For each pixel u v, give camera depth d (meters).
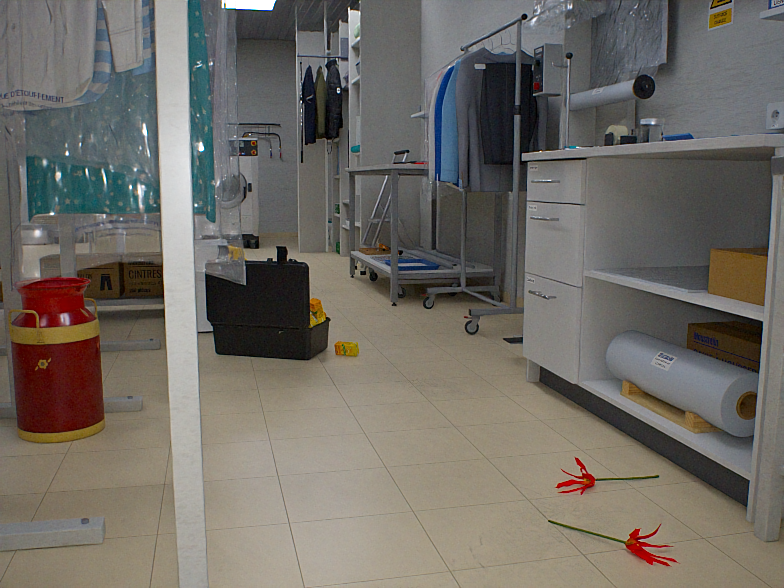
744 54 2.702
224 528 1.748
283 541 1.687
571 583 1.505
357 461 2.179
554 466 2.138
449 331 4.080
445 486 1.999
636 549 1.602
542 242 2.820
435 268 4.996
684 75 3.062
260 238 10.730
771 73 2.572
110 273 4.417
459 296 5.325
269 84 10.620
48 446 2.279
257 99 10.613
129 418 2.562
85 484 1.994
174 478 1.016
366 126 6.851
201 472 1.023
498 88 3.952
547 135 4.354
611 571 1.551
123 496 1.921
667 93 3.184
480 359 3.437
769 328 1.693
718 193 2.620
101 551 1.628
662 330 2.648
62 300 2.302
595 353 2.601
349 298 5.226
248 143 8.892
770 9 2.287
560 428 2.471
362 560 1.603
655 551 1.634
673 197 2.583
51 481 2.010
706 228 2.629
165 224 0.966
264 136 10.709
